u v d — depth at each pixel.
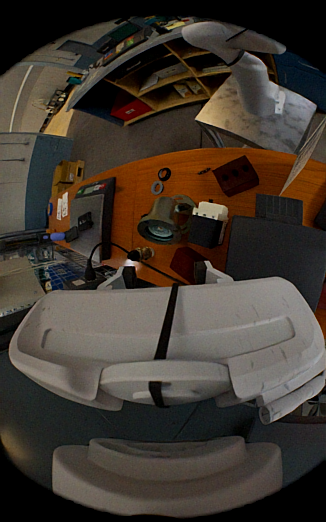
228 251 0.196
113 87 0.892
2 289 0.304
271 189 0.228
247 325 0.067
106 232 0.501
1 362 0.116
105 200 0.456
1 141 0.927
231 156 0.254
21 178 1.776
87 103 0.824
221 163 0.272
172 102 0.925
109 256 0.541
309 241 0.130
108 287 0.114
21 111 2.242
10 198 1.726
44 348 0.059
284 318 0.066
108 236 0.513
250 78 0.120
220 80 0.577
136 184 0.420
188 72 0.474
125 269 0.139
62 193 0.790
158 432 0.094
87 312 0.081
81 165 2.103
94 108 0.924
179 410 0.123
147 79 0.658
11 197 1.739
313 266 0.128
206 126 0.418
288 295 0.077
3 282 0.344
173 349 0.063
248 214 0.270
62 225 0.840
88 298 0.092
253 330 0.065
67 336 0.068
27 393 0.098
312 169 0.157
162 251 0.414
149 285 0.560
